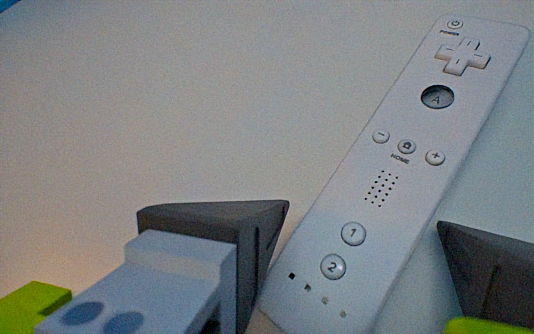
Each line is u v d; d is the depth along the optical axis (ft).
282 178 0.479
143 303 0.165
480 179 0.393
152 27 0.811
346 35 0.586
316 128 0.505
